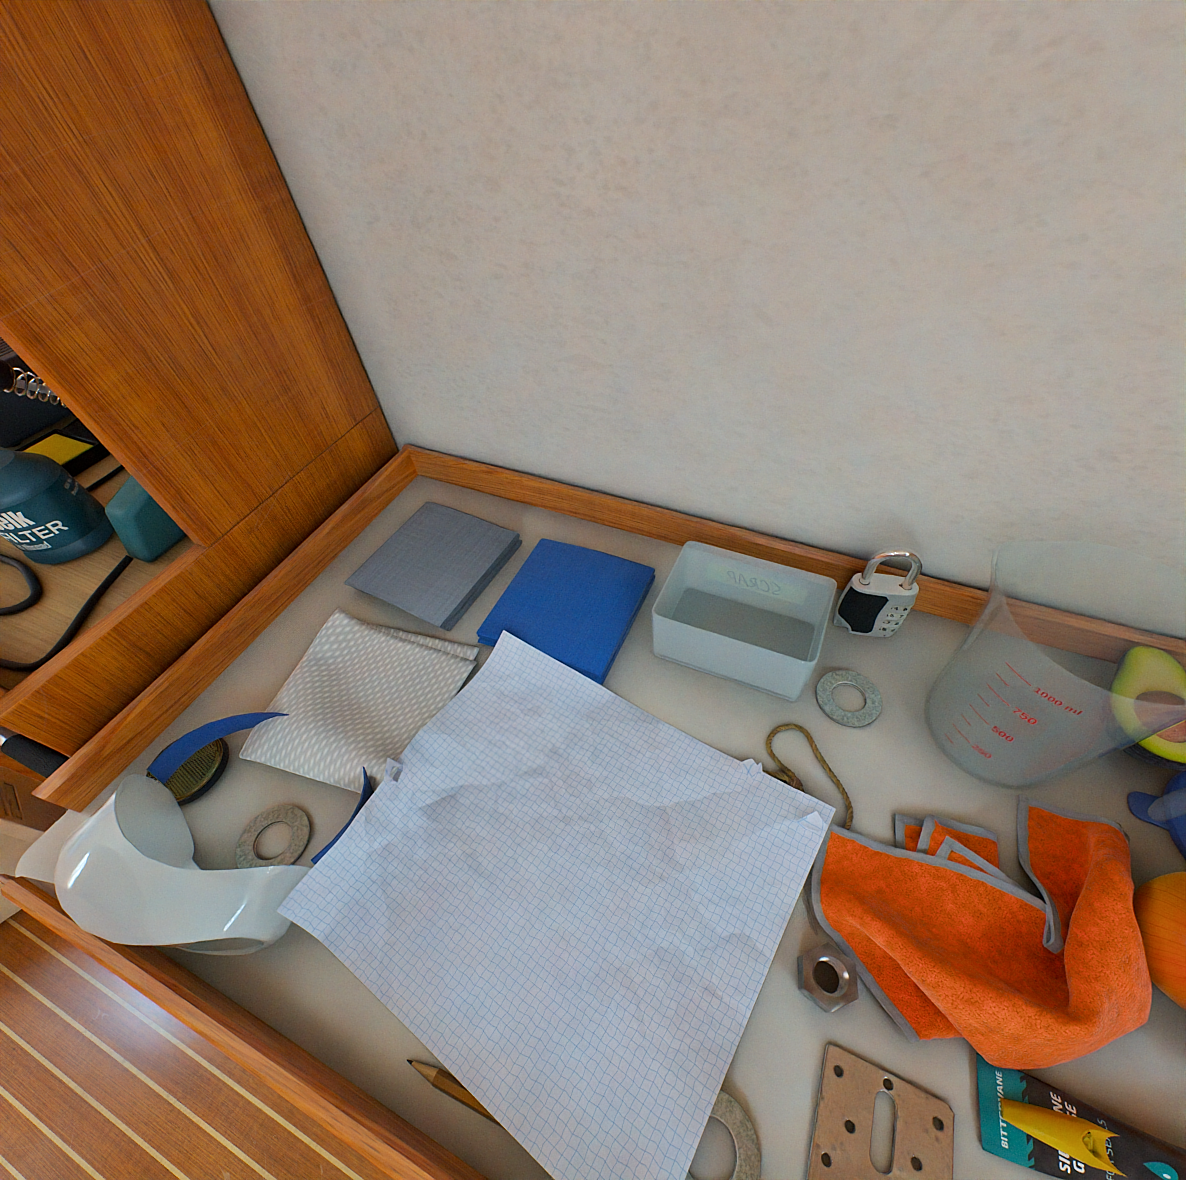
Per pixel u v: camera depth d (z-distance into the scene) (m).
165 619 0.464
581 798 0.409
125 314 0.381
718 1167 0.286
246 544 0.513
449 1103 0.306
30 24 0.309
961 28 0.255
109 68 0.342
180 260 0.401
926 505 0.436
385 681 0.473
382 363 0.565
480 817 0.403
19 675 0.442
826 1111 0.295
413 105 0.372
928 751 0.419
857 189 0.310
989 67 0.260
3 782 1.112
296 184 0.452
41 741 0.409
